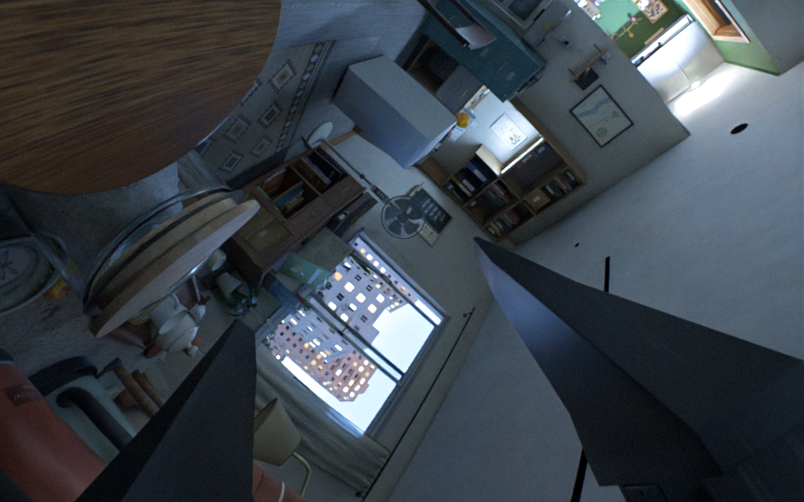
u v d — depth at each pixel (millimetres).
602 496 940
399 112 2180
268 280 1958
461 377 2606
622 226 2320
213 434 70
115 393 549
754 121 1643
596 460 63
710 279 1261
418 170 3796
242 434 80
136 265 116
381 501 1866
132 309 141
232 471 71
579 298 58
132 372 606
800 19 1405
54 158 60
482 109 3291
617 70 2363
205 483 61
